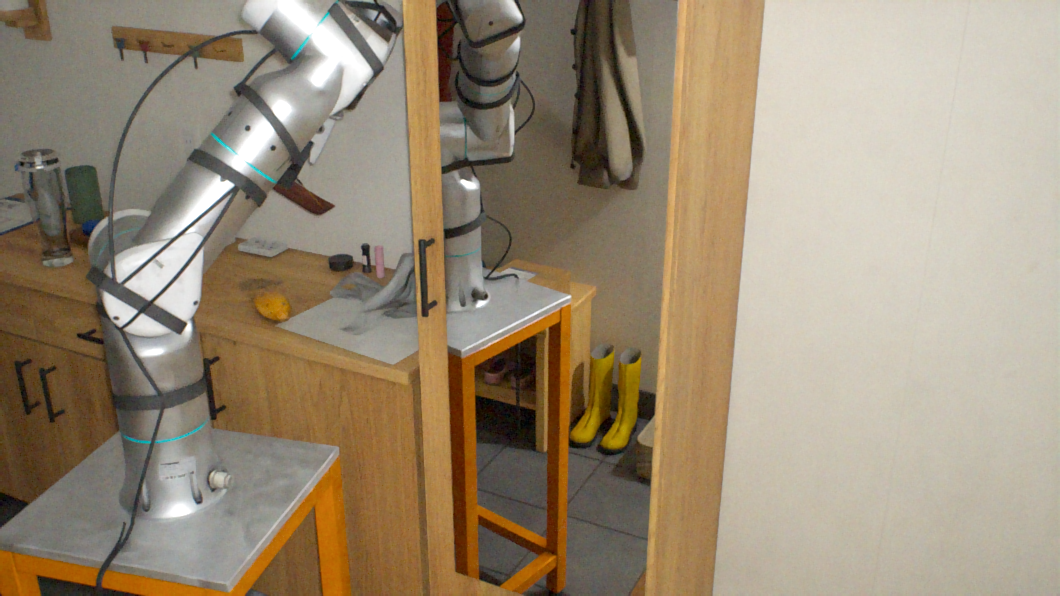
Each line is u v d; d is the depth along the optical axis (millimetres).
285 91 1301
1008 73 1555
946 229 1678
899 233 1715
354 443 1936
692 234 1548
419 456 1888
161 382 1406
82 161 2584
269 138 1300
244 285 2155
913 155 1660
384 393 1854
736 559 2099
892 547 1927
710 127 1532
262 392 2004
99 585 1361
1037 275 1638
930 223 1686
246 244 2332
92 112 2505
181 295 1308
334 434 1952
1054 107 1543
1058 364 1672
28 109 2609
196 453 1476
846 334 1820
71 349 2239
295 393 1962
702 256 1620
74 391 2289
